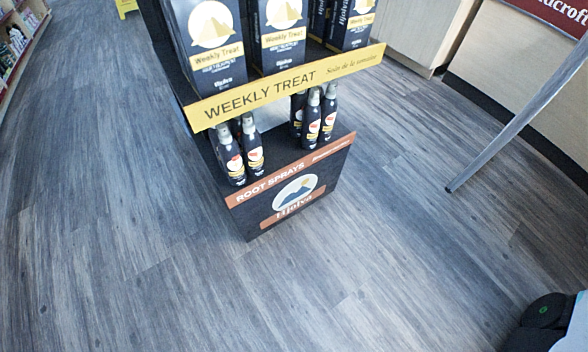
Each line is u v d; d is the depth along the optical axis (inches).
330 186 33.14
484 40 42.23
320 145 23.99
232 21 9.90
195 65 10.43
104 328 22.88
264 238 30.91
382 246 30.40
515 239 30.48
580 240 29.66
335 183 33.48
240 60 11.71
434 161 39.61
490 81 45.29
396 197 35.05
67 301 24.11
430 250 29.94
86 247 28.71
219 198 34.39
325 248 30.23
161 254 28.97
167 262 28.39
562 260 27.89
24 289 24.05
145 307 24.87
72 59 63.98
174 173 36.91
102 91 51.48
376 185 36.33
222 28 9.88
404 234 31.42
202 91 11.70
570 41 28.74
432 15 44.56
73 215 31.52
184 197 34.31
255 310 25.51
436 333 23.65
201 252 29.44
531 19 32.70
